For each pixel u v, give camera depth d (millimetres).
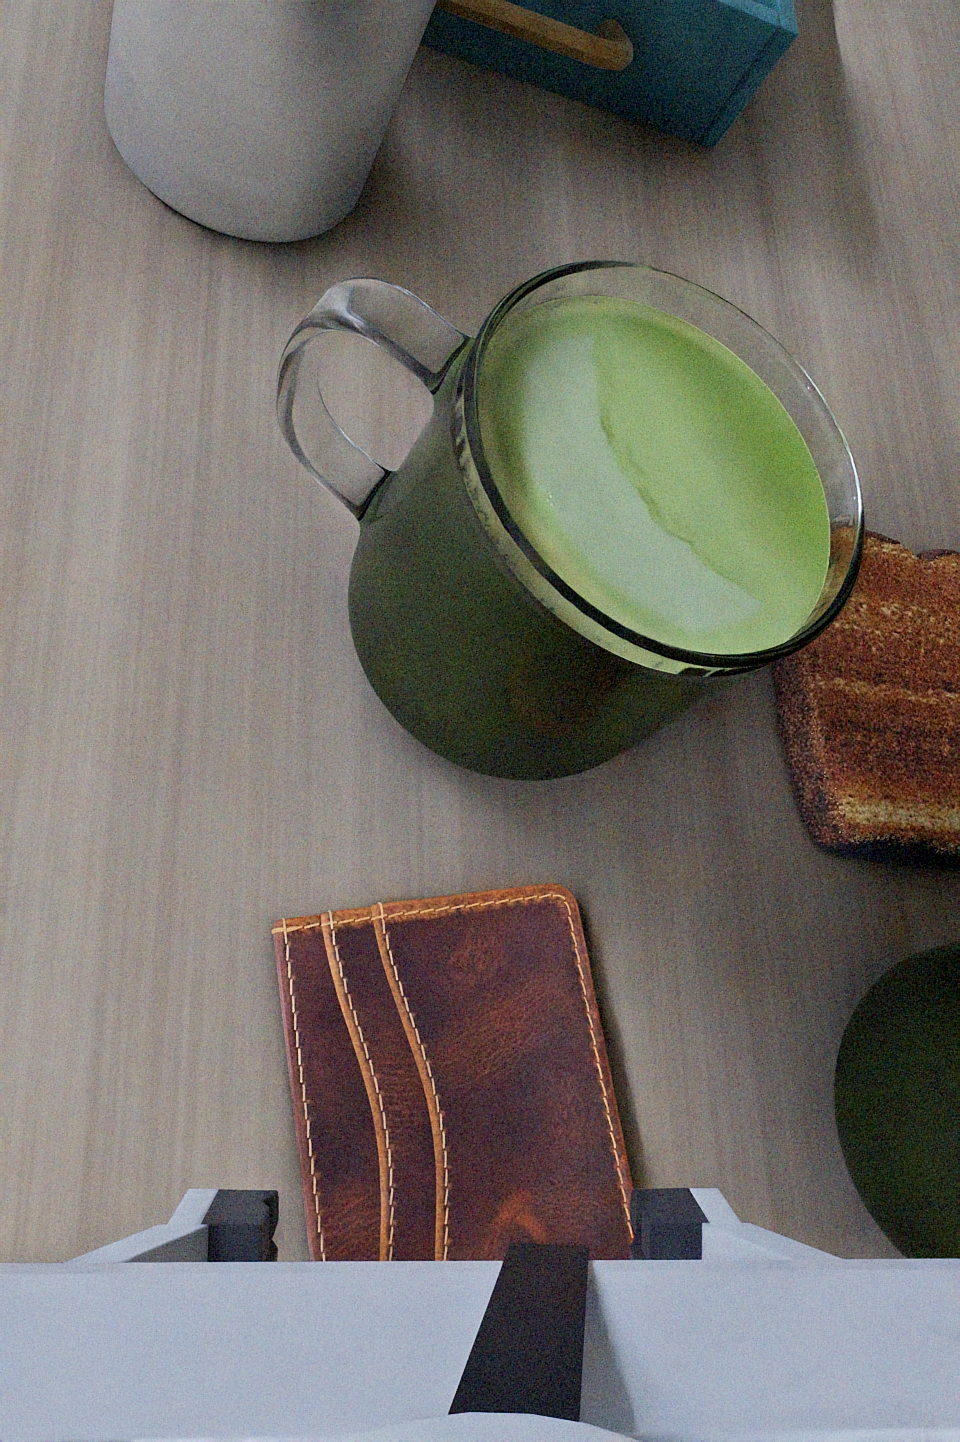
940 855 317
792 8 360
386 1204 228
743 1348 116
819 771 307
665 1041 272
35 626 244
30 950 222
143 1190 215
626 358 226
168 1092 223
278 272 303
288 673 264
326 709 265
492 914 258
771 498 229
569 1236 240
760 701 321
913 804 314
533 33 321
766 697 323
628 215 369
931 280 428
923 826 313
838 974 300
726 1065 277
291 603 271
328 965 240
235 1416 102
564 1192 242
